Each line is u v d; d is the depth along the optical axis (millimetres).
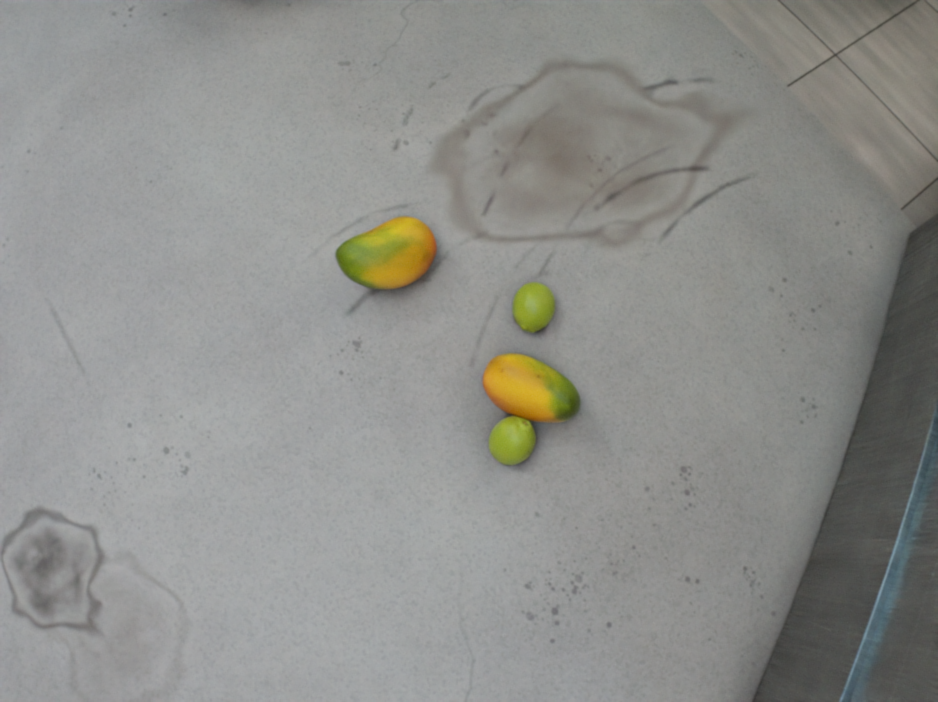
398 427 949
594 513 918
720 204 1044
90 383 964
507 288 1004
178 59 1120
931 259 917
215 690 852
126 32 1140
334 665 863
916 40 1149
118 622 873
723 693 851
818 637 770
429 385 965
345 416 953
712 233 1030
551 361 974
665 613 881
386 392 962
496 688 856
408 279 955
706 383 966
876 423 882
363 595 888
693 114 1090
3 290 1004
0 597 878
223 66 1114
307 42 1127
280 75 1108
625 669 862
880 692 626
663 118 1086
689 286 1006
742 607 882
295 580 893
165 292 1002
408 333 985
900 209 1048
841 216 1042
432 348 979
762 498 922
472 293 1002
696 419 952
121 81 1110
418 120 1081
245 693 852
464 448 941
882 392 903
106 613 876
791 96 1105
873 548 750
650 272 1012
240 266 1013
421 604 886
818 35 1145
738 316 994
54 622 871
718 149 1072
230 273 1010
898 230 1037
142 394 960
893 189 1058
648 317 993
